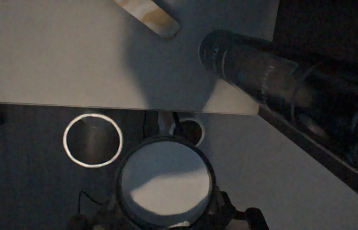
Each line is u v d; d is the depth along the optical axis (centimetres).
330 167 25.6
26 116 117.6
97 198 137.1
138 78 34.6
